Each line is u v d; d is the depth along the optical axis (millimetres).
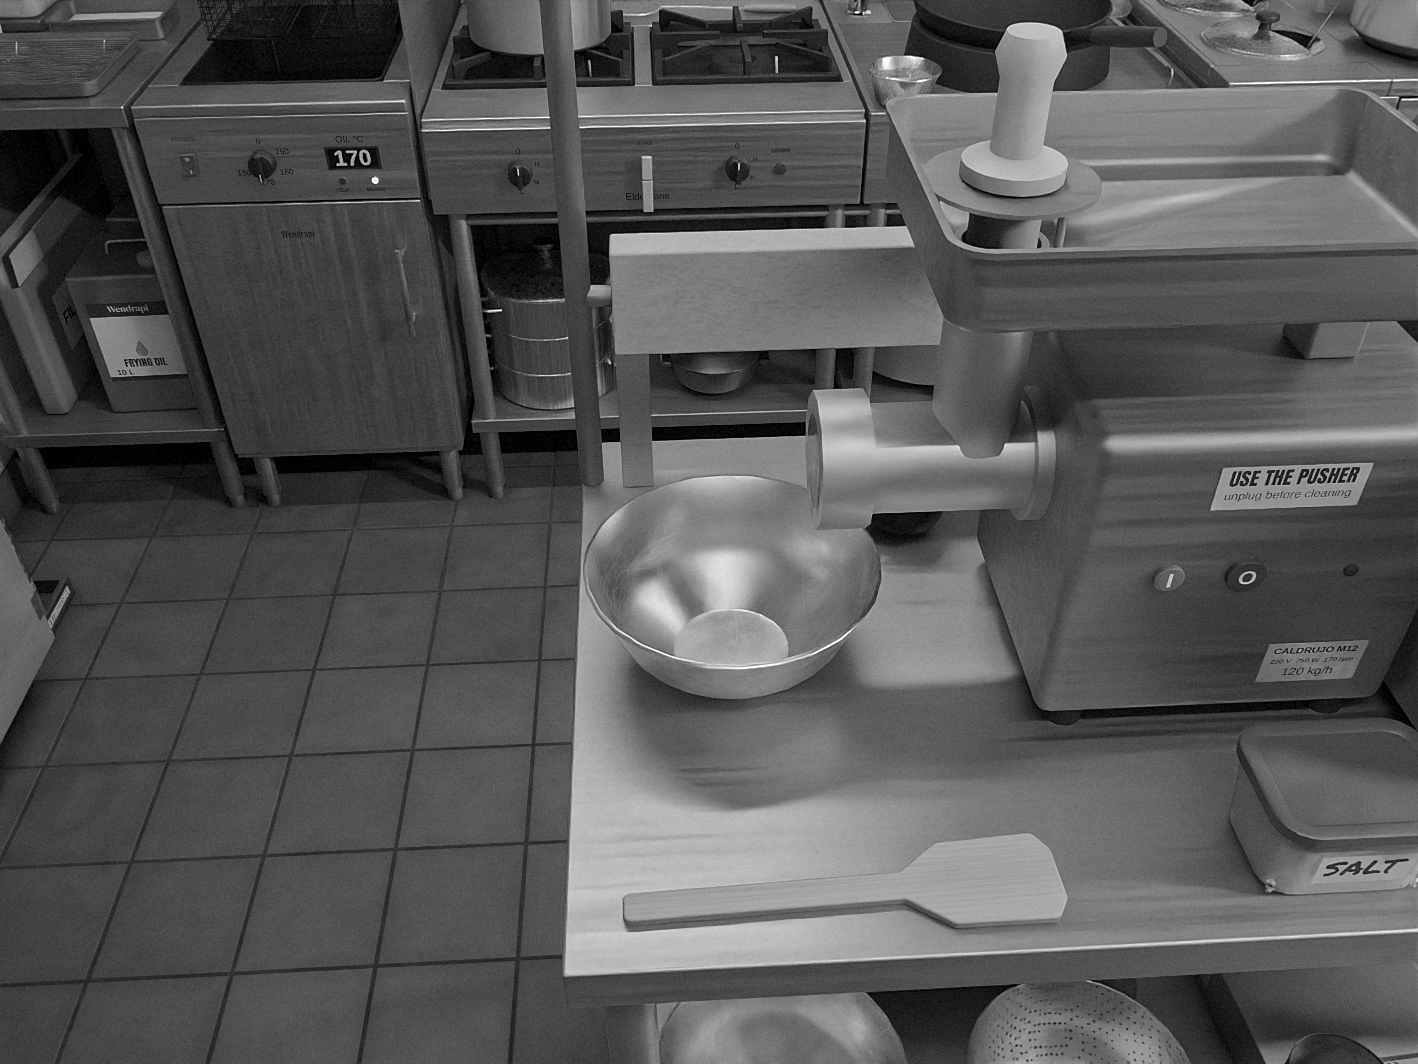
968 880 845
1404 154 831
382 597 2354
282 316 2259
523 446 2742
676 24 2437
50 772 2022
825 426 868
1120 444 789
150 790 1993
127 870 1874
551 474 2660
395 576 2401
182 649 2245
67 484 2634
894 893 837
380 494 2605
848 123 2093
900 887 840
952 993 1497
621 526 1026
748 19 2486
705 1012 1397
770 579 1068
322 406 2385
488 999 1709
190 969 1745
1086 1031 1416
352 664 2214
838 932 823
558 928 1795
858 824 891
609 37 2295
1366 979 1433
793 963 805
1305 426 798
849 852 872
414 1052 1649
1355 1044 1239
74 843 1913
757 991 822
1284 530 838
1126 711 976
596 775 927
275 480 2537
